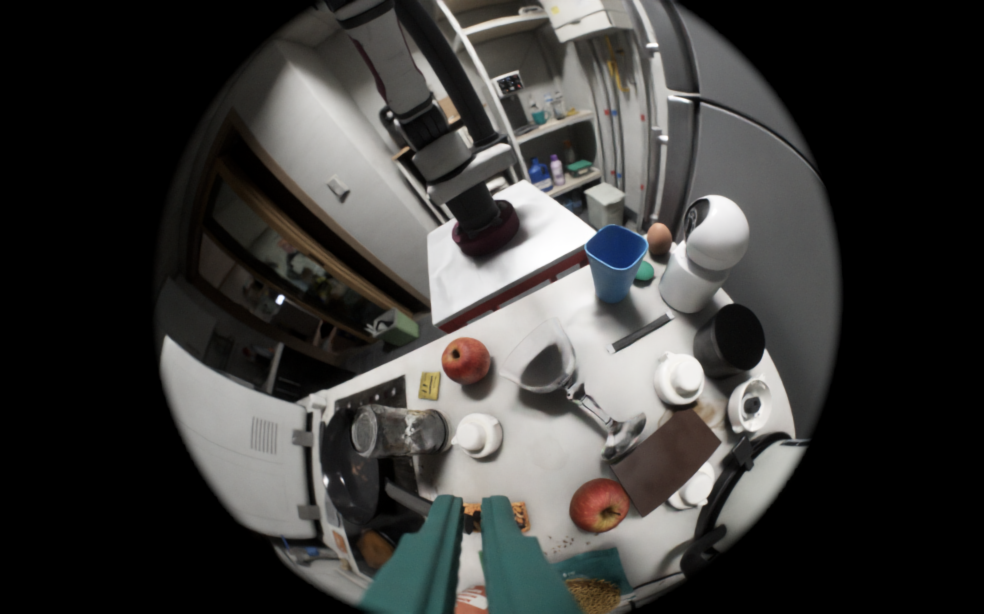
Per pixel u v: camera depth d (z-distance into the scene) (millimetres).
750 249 139
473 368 234
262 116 262
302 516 149
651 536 71
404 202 957
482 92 932
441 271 471
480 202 369
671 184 243
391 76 123
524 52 745
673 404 150
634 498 96
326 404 387
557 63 810
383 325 1566
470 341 253
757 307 147
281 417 310
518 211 480
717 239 108
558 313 286
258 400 266
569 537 113
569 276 312
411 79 143
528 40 664
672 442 122
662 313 216
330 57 389
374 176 780
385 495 184
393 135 838
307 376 1185
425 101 193
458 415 259
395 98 160
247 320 1046
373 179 789
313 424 402
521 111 950
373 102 799
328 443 272
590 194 1232
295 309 2540
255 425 216
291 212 807
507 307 330
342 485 225
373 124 917
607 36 333
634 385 190
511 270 375
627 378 198
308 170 607
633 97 595
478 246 412
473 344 250
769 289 117
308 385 1153
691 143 157
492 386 265
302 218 872
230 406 167
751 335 102
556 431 200
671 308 213
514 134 1005
